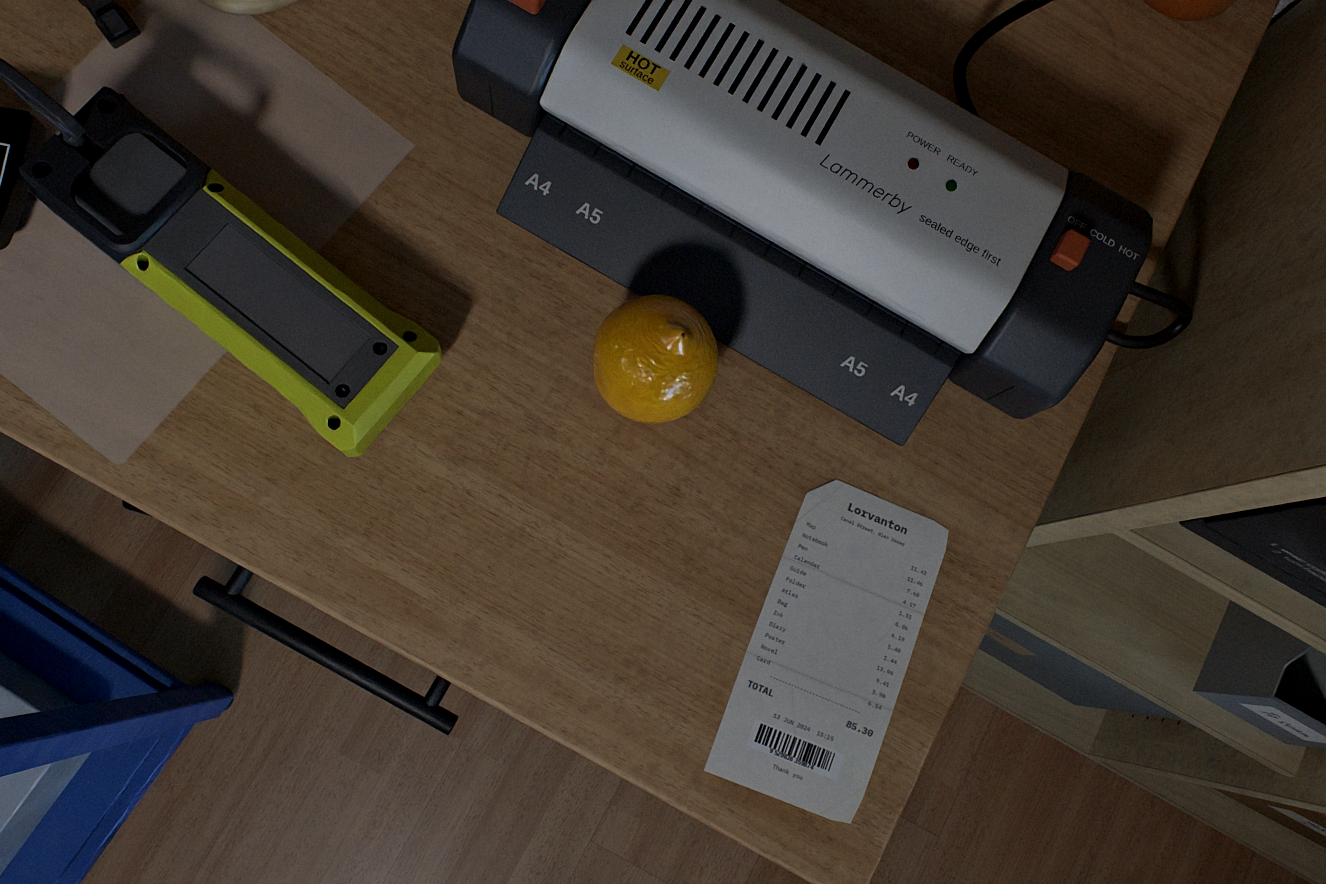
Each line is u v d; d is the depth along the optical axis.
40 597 1.199
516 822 1.346
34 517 1.338
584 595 0.553
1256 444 0.478
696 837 1.369
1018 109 0.630
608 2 0.533
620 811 1.363
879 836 0.551
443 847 1.331
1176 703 1.017
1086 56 0.641
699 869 1.363
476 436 0.560
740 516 0.570
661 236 0.570
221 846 1.301
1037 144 0.628
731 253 0.568
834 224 0.534
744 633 0.560
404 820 1.331
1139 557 1.037
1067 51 0.641
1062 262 0.527
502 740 1.360
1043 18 0.642
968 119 0.556
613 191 0.568
